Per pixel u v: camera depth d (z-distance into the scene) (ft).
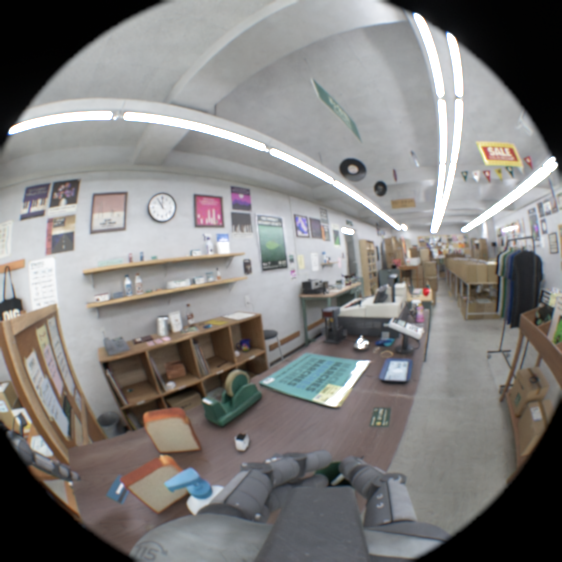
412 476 2.132
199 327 5.963
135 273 5.079
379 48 1.498
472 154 4.527
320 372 2.517
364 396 1.856
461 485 1.097
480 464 1.224
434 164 6.857
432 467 2.080
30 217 2.149
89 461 0.696
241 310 8.042
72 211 3.335
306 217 11.378
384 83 2.710
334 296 10.060
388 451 1.022
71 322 3.457
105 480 0.592
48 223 2.730
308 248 11.527
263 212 8.978
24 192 1.732
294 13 0.748
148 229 5.334
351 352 3.011
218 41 1.492
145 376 5.032
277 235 9.598
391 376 2.049
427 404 4.281
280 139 6.260
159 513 0.511
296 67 2.632
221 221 7.334
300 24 1.007
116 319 4.580
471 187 8.216
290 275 10.290
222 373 6.904
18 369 0.504
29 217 2.118
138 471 0.608
